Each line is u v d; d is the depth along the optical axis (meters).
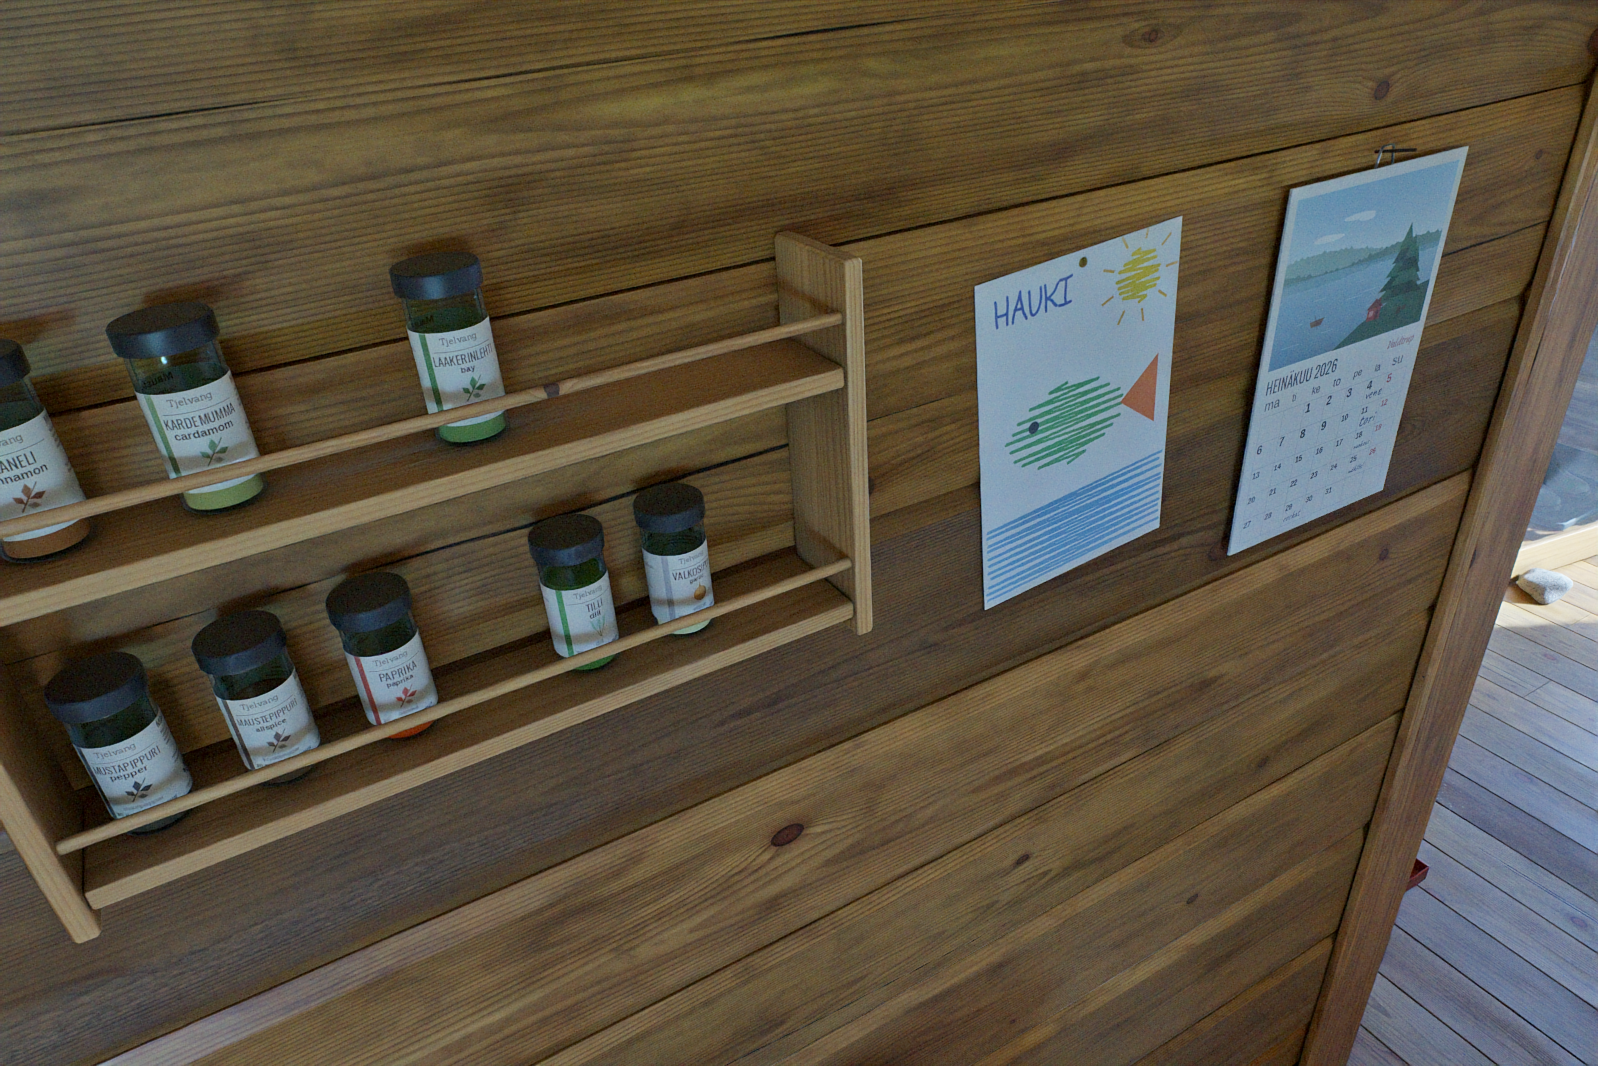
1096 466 0.967
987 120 0.757
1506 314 1.219
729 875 0.961
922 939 1.161
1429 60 0.962
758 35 0.650
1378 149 0.984
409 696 0.650
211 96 0.527
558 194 0.631
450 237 0.611
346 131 0.562
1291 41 0.869
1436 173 1.013
